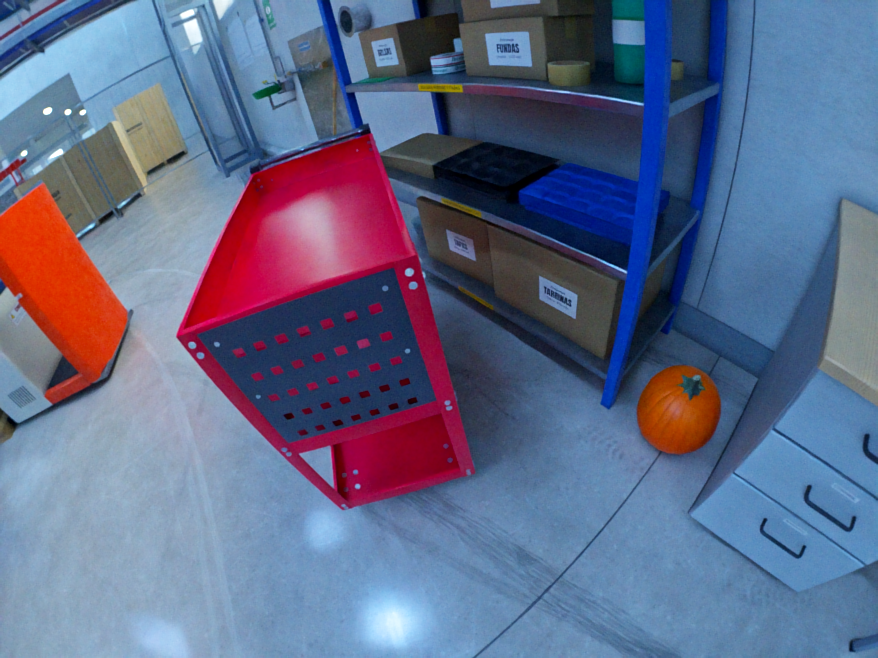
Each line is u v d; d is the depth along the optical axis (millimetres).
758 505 620
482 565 936
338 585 940
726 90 760
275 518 1119
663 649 656
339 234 798
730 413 1084
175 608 878
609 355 1183
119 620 817
